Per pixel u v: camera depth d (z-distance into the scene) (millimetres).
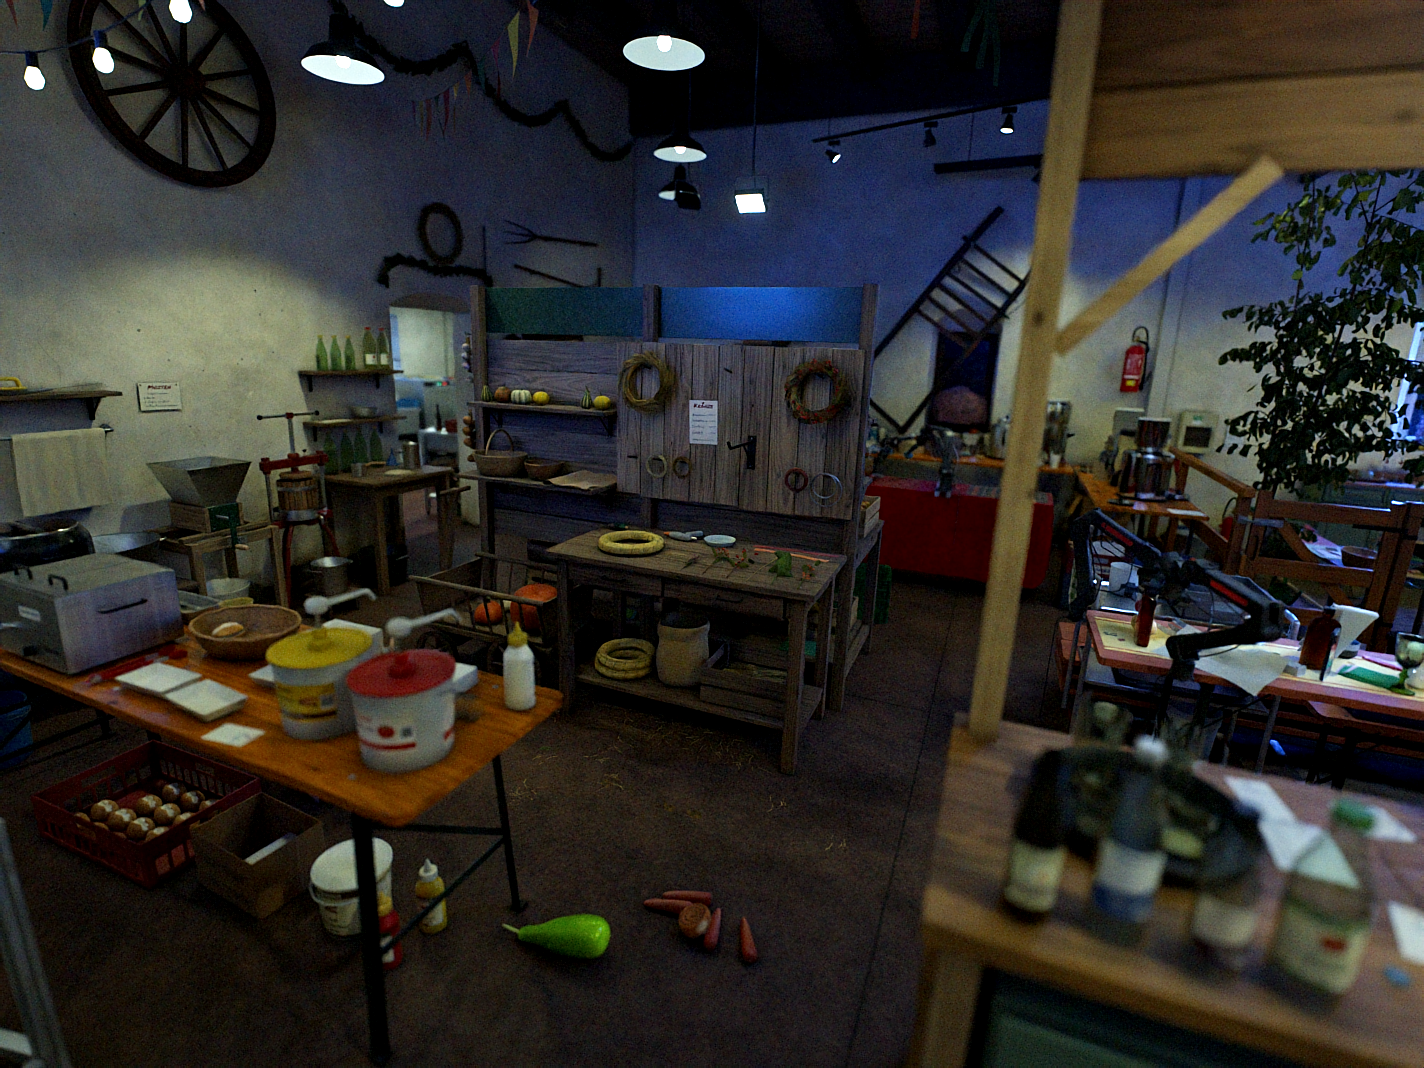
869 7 5794
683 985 1904
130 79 3477
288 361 4485
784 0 5736
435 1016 1782
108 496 3546
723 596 2826
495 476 3702
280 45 4172
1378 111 1049
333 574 4287
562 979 1907
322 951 1958
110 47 3304
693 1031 1772
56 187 3262
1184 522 5759
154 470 3689
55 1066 1496
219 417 4121
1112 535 2480
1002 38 6243
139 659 1975
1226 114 1123
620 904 2179
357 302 4907
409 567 5354
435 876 2019
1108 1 1151
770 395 3202
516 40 2897
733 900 2212
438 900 1824
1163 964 896
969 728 1445
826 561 3079
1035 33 6113
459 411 6404
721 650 3288
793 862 2390
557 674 3703
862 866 2381
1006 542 1341
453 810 2589
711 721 3290
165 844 2166
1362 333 5867
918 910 2195
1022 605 5008
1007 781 1289
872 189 7158
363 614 4405
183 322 3868
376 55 4794
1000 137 6628
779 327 3196
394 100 4973
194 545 3574
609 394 3611
